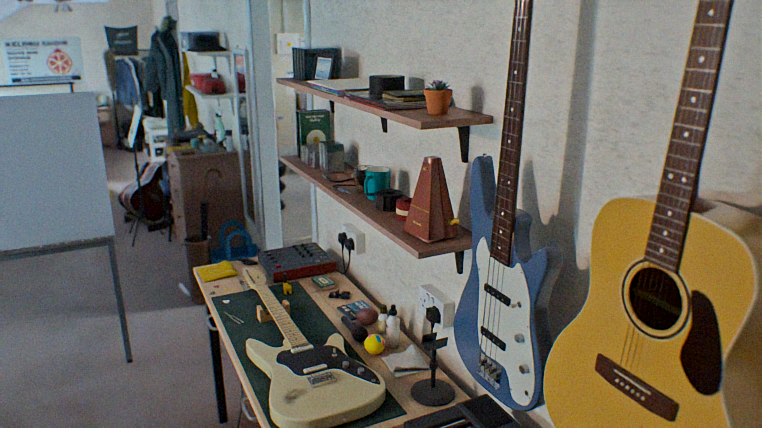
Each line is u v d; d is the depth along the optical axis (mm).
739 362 801
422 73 1733
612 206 941
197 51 3944
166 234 5102
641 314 1028
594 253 982
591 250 987
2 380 3015
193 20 5267
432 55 1669
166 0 6682
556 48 1222
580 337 1022
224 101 4470
